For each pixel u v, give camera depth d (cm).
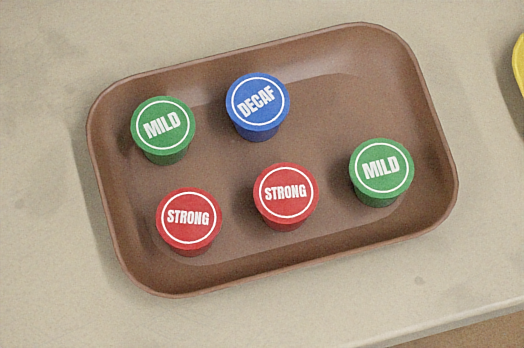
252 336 78.4
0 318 78.5
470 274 80.1
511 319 110.4
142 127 79.3
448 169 80.3
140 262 78.8
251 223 80.4
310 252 79.3
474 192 82.0
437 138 81.0
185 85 83.0
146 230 80.1
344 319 78.9
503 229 81.2
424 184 81.3
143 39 85.3
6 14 85.7
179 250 78.1
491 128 83.6
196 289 77.3
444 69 85.0
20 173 81.8
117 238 78.1
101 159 80.4
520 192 82.1
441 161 80.8
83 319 78.6
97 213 81.0
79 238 80.4
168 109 79.7
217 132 82.6
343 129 82.8
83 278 79.5
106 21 85.7
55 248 80.1
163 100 79.9
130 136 82.2
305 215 77.5
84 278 79.5
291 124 82.9
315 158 82.1
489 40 85.9
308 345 78.3
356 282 79.8
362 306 79.2
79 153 82.4
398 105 83.3
